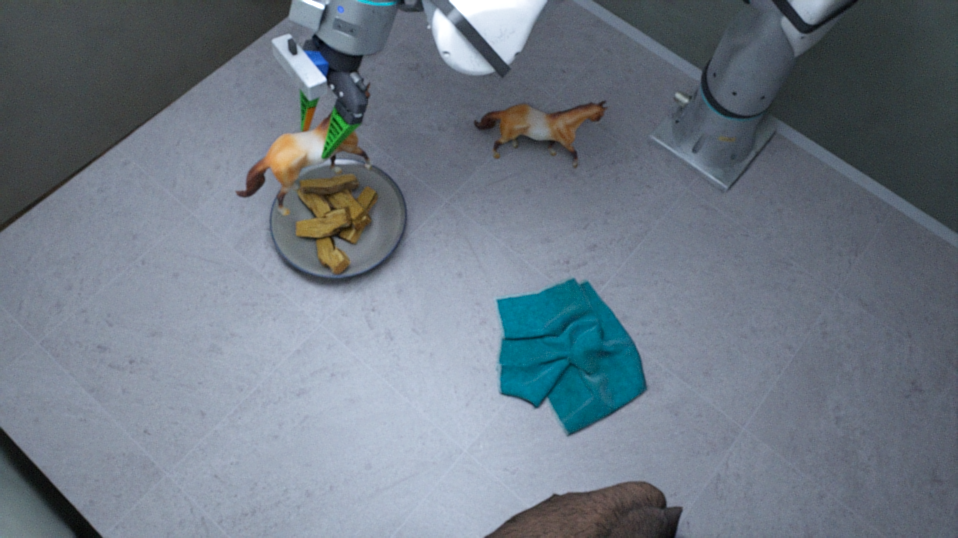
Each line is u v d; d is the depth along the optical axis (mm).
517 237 1271
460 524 1062
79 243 1224
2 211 2162
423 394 1143
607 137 1372
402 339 1180
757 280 1258
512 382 1141
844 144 1809
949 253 1301
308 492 1071
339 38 842
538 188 1316
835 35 1618
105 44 2070
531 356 1172
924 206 1772
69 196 1261
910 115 1628
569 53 1455
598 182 1328
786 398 1170
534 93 1408
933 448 1147
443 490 1082
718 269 1264
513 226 1280
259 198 1278
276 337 1170
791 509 1096
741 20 1119
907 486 1119
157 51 2230
